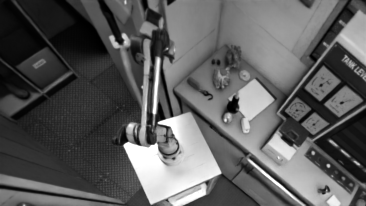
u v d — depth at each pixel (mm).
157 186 732
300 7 633
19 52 1339
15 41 1286
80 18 1684
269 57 851
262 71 936
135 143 387
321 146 876
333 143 815
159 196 726
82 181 1234
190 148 790
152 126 350
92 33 1688
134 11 546
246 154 940
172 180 748
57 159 1274
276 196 1139
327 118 742
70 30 1653
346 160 845
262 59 882
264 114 899
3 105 1350
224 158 1196
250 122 874
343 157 843
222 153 1147
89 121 1528
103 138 1523
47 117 1471
